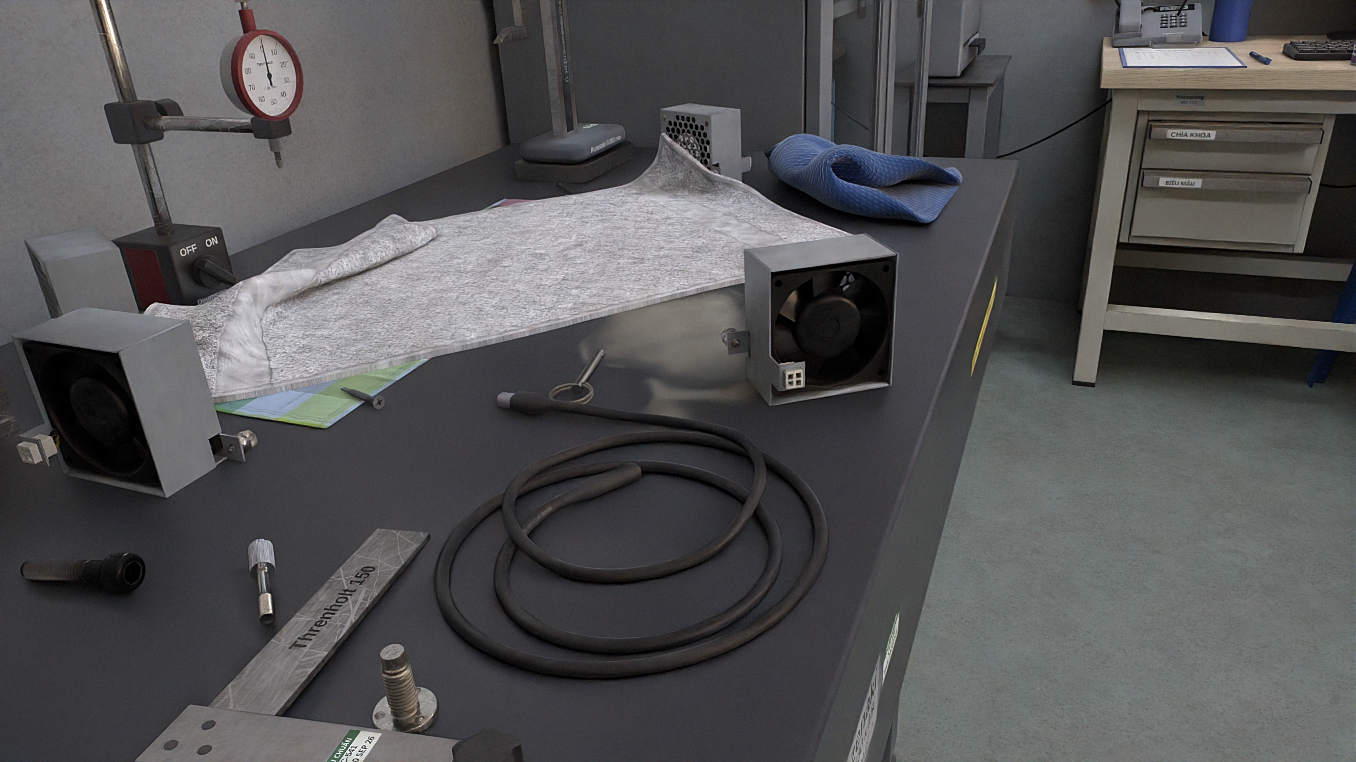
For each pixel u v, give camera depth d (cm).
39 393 47.7
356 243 77.2
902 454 47.4
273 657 34.8
